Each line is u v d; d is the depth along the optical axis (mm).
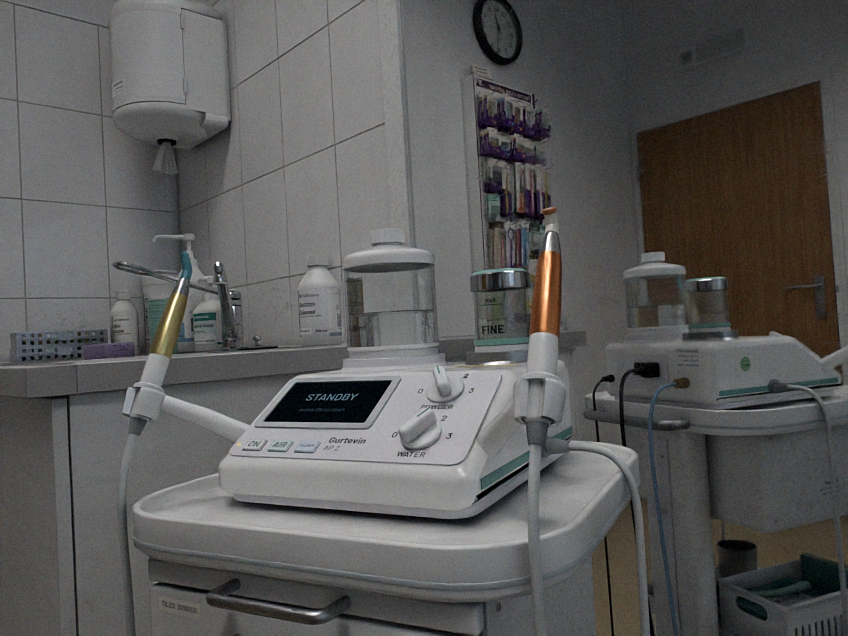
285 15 1472
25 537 952
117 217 1809
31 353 1555
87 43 1784
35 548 909
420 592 410
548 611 527
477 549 403
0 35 1645
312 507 543
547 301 446
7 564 1049
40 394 810
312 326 1166
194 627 519
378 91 1239
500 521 491
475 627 410
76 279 1730
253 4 1577
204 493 642
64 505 832
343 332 1338
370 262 702
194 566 520
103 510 861
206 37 1630
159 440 916
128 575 567
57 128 1720
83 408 853
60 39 1738
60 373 826
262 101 1556
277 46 1502
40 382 810
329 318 1172
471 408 537
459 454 492
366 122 1267
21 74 1671
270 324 1552
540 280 455
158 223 1885
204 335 1513
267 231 1553
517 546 406
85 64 1777
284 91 1483
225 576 504
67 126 1737
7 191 1635
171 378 920
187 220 1881
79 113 1759
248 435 603
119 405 883
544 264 460
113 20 1587
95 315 1756
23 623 974
